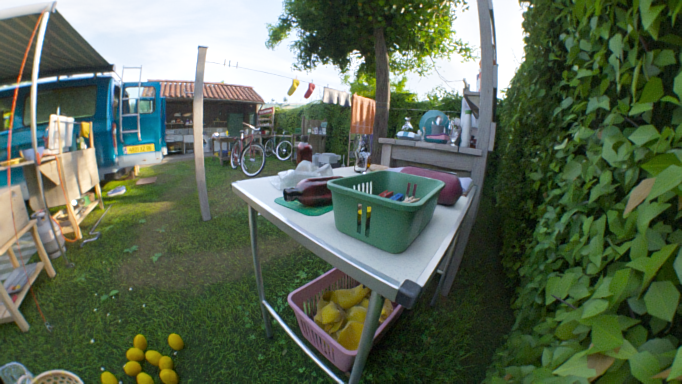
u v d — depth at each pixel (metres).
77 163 0.875
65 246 0.639
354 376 0.298
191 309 0.702
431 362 0.567
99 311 0.428
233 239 1.416
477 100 0.774
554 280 0.253
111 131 1.649
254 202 0.395
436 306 0.879
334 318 0.652
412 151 1.004
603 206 0.135
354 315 0.721
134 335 0.426
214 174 3.608
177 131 7.041
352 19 2.895
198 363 0.460
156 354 0.387
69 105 1.032
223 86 7.113
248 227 1.637
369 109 3.217
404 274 0.197
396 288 0.177
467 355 0.519
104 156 1.610
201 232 1.417
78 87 1.117
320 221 0.322
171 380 0.328
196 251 1.170
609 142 0.124
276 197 0.426
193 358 0.472
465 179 0.639
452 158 0.862
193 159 5.578
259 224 1.727
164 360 0.373
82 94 1.166
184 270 0.954
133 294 0.635
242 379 0.457
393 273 0.199
